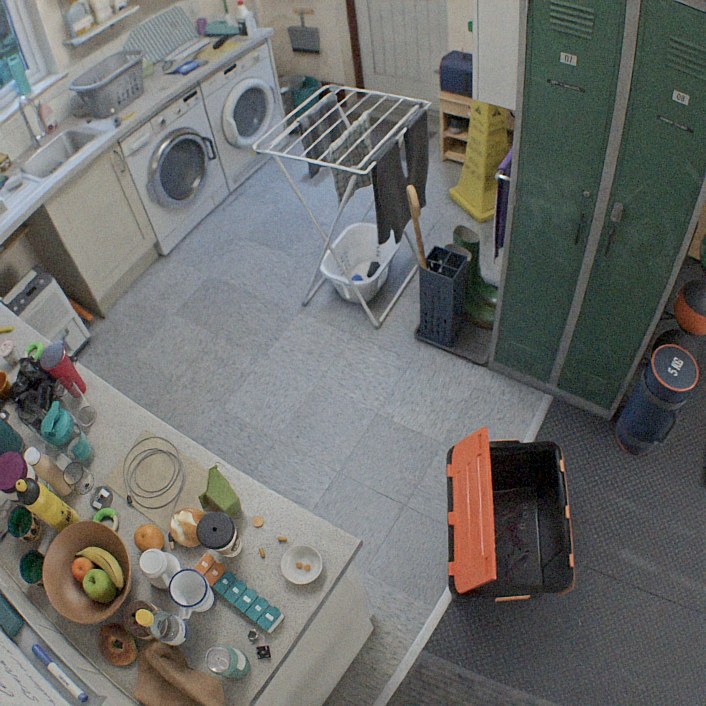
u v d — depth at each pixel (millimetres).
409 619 1867
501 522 2039
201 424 2441
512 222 1782
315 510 2161
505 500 2090
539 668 1687
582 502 2051
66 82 2509
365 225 2787
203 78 2749
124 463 1312
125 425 1386
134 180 2665
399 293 2753
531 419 2298
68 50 2412
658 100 1156
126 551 1089
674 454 2106
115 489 1274
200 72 2659
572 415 2285
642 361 2388
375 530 2090
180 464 1299
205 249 3123
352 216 3153
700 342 2422
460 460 1838
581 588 1846
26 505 1073
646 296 1663
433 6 3112
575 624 1766
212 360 2646
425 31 3305
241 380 2561
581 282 1796
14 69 2193
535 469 1998
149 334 2787
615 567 1870
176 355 2686
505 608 1847
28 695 572
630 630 1707
